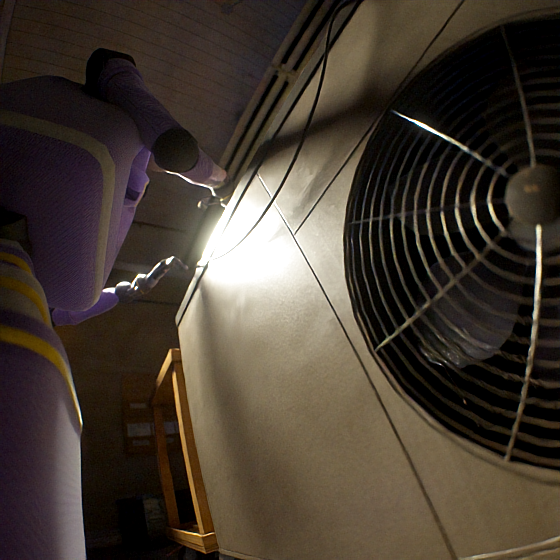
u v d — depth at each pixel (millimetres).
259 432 398
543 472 115
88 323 2622
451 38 202
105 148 338
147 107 442
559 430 266
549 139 177
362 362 267
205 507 612
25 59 1404
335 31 365
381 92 282
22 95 307
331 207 339
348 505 238
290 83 1977
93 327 2627
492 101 208
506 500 128
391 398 231
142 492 1800
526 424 403
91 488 1614
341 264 313
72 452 223
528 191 145
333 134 350
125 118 430
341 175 330
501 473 138
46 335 182
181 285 3778
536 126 184
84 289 471
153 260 3562
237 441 450
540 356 187
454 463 168
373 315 730
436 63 220
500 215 215
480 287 232
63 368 198
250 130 2215
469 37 185
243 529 392
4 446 109
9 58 1331
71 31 1417
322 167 362
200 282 722
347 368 280
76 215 355
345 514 238
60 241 375
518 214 151
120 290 776
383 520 201
